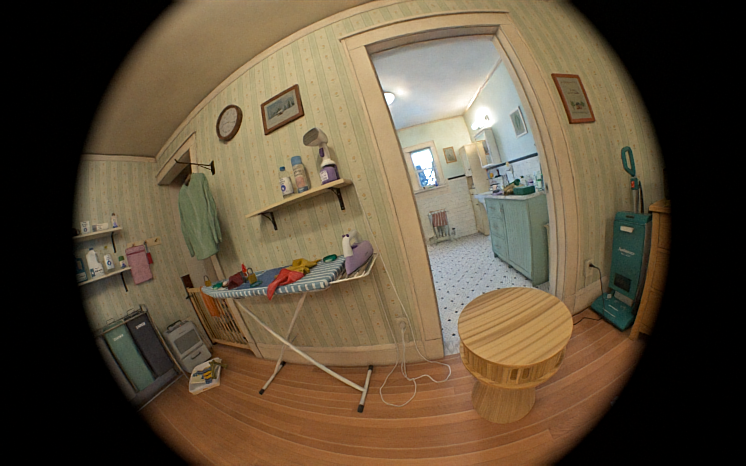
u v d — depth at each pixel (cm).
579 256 77.2
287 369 121.8
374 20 78.9
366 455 50.8
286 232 110.6
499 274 179.8
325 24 83.0
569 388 43.1
